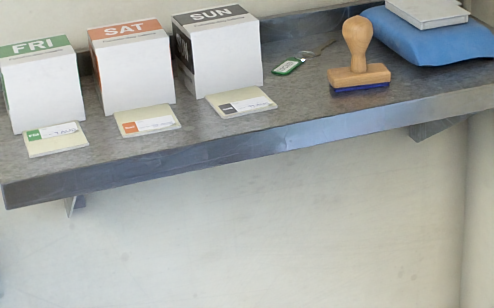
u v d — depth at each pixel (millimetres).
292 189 1238
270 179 1221
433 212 1331
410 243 1342
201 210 1208
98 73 939
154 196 1177
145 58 946
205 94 983
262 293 1295
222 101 967
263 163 1207
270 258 1274
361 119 938
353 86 972
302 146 930
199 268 1244
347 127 937
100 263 1193
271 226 1252
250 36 974
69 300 1202
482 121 1244
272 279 1290
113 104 957
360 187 1272
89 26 1058
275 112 941
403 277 1365
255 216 1238
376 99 954
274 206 1241
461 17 1038
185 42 973
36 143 907
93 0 1047
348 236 1301
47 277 1177
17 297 1175
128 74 948
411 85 980
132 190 1164
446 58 1011
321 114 930
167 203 1187
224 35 963
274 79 1018
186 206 1198
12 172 862
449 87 969
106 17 1060
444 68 1016
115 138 912
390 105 943
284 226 1259
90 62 1062
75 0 1040
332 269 1316
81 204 1144
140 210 1179
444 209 1336
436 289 1397
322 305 1338
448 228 1353
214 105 959
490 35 1031
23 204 860
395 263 1349
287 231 1264
